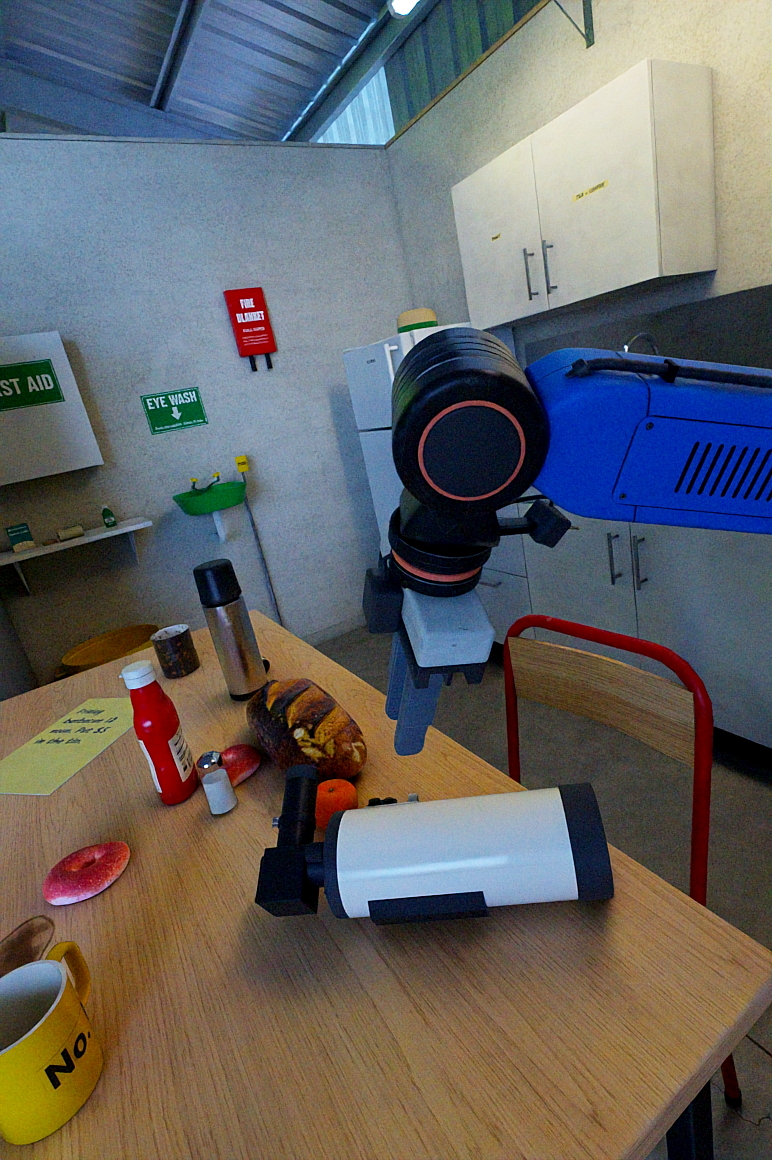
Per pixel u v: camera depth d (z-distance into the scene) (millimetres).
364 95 3445
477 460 304
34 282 2337
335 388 3082
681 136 1690
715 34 1679
